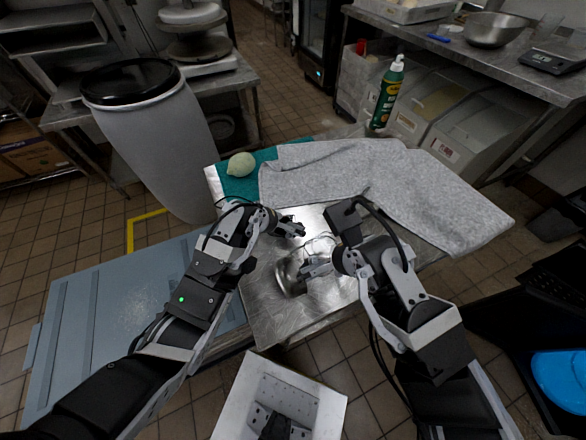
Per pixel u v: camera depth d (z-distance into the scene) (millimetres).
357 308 1085
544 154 1507
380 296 284
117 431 184
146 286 803
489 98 1285
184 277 322
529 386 1027
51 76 1310
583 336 807
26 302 1333
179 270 837
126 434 191
